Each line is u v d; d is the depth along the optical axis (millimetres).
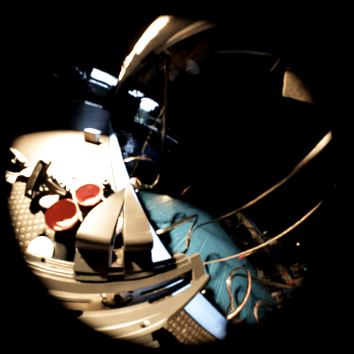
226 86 1108
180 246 1098
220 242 1586
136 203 67
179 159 3295
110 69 1506
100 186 300
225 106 914
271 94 512
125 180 417
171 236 1176
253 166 1555
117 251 197
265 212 2143
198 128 2570
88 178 314
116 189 408
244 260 1372
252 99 918
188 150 4669
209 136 2107
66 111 588
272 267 932
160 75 1728
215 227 1965
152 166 2625
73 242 126
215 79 963
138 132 5468
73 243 124
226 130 1873
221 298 520
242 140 1526
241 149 1717
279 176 1106
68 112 607
